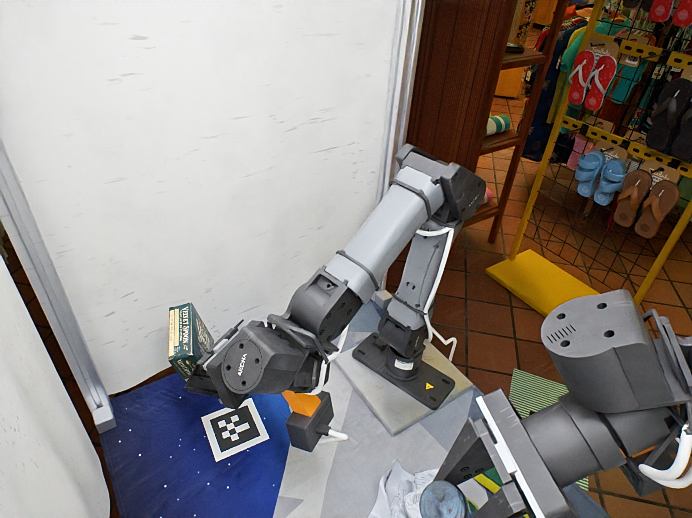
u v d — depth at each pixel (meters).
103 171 0.611
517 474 0.350
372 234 0.570
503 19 1.703
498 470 0.354
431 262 0.689
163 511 0.663
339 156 0.819
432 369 0.861
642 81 2.268
